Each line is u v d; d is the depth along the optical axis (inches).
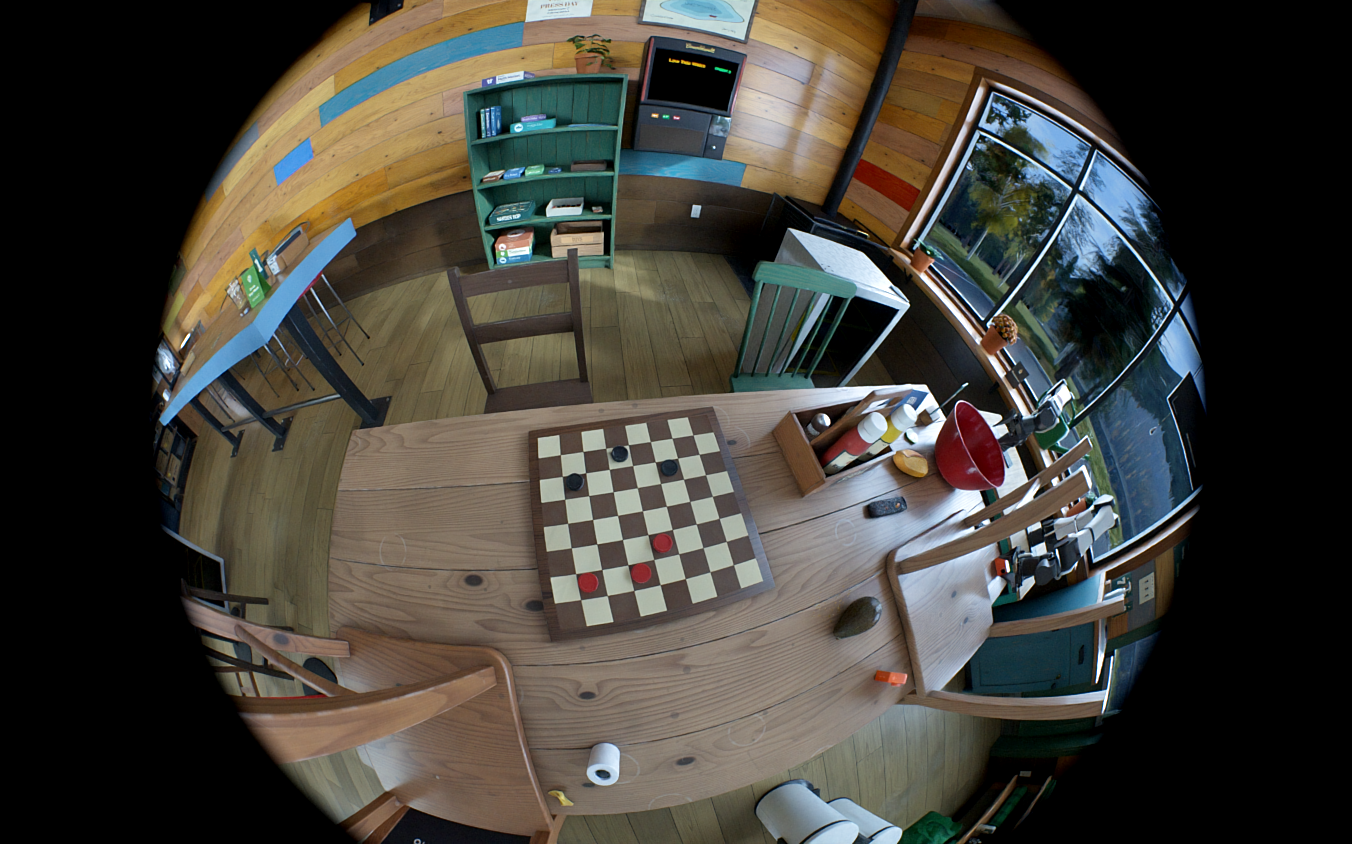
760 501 21.55
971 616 16.10
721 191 79.66
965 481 21.83
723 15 26.02
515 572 16.06
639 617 15.69
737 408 25.80
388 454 17.73
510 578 15.78
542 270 26.38
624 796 8.61
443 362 57.75
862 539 20.87
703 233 93.22
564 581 16.06
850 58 33.24
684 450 22.28
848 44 28.54
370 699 2.86
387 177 40.29
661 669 14.43
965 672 33.24
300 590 21.02
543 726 10.86
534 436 20.84
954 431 22.63
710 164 70.82
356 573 12.12
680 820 18.71
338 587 10.79
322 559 27.51
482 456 19.68
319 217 33.10
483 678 9.95
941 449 24.88
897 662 15.10
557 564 16.53
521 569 16.37
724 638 16.00
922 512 23.03
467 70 25.74
